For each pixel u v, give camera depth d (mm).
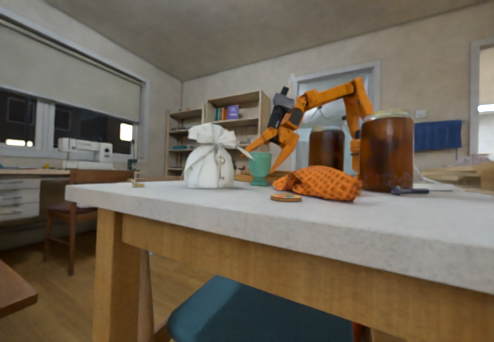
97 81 2329
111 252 259
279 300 471
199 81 3252
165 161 3148
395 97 1989
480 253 80
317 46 2367
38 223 1832
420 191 250
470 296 109
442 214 140
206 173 280
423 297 118
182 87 3436
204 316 412
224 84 3008
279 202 173
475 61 1714
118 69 2465
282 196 185
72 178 1308
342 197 184
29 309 985
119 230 267
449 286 113
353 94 433
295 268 155
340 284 140
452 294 112
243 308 440
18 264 1424
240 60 2722
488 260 79
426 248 88
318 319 413
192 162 274
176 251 218
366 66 2106
